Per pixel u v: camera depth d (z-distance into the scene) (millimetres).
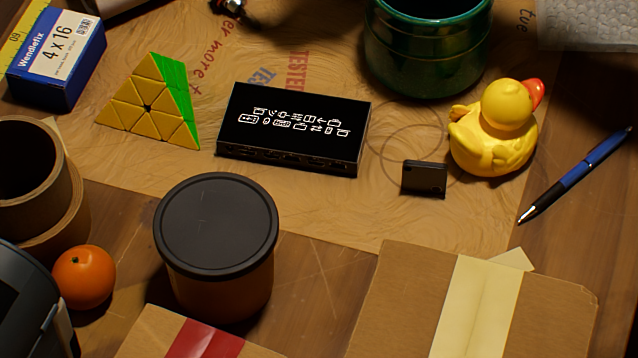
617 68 1285
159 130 1231
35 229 1116
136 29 1315
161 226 1084
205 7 1331
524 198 1201
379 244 1173
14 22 1321
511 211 1192
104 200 1201
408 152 1229
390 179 1212
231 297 1094
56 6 1333
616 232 1180
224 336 1057
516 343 1000
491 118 1180
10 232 1110
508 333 1004
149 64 1198
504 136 1195
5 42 1306
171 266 1069
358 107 1233
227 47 1301
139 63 1201
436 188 1195
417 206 1195
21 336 993
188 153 1229
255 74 1282
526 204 1197
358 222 1186
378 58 1242
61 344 1062
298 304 1140
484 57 1253
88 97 1267
